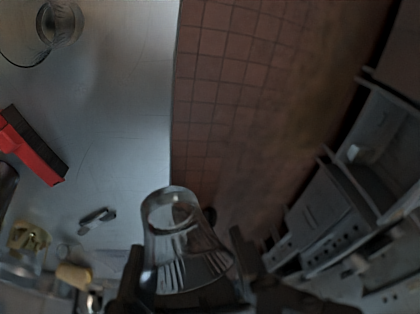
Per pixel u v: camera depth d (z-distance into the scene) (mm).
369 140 1326
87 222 290
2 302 317
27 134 156
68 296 511
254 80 1093
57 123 173
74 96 160
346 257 1247
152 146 222
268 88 1143
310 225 1565
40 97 148
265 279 77
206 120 1230
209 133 1304
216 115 1218
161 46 150
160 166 245
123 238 365
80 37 125
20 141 145
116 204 283
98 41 133
